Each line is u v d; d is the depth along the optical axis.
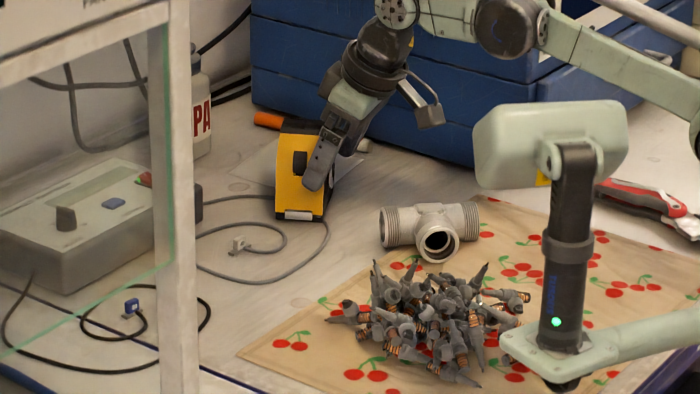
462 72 1.534
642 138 1.660
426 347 1.273
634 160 1.609
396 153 1.614
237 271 1.385
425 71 1.560
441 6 1.333
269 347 1.270
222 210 1.492
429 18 1.344
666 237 1.456
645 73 1.296
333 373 1.236
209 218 1.476
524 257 1.412
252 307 1.329
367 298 1.343
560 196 1.008
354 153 1.613
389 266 1.395
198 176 1.558
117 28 0.889
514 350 1.060
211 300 1.339
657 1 1.694
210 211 1.489
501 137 1.025
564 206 1.009
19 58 0.832
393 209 1.413
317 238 1.444
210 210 1.491
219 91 1.743
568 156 0.998
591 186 1.006
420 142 1.594
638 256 1.419
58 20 0.850
